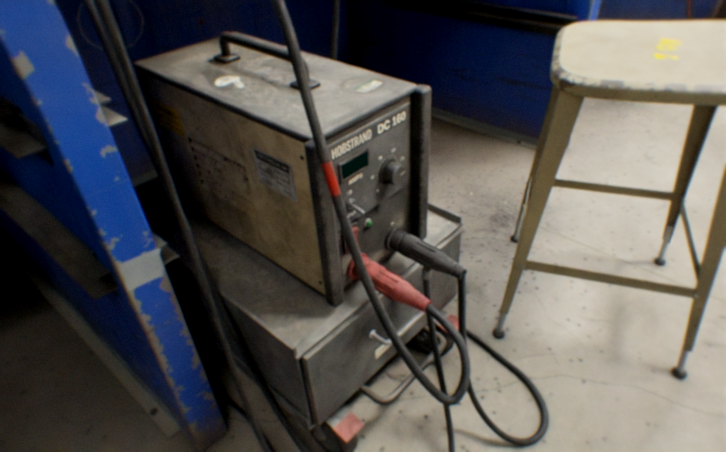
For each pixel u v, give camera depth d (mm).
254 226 867
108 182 647
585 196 1608
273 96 739
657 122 1967
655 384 1068
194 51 911
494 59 1820
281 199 757
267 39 1952
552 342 1164
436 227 965
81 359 1195
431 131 2011
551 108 1175
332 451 959
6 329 1286
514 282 1084
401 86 745
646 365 1105
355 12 2158
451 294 1048
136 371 1090
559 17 1572
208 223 1012
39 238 854
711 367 1097
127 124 1686
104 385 1133
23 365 1194
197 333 1238
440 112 2097
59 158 609
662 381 1073
